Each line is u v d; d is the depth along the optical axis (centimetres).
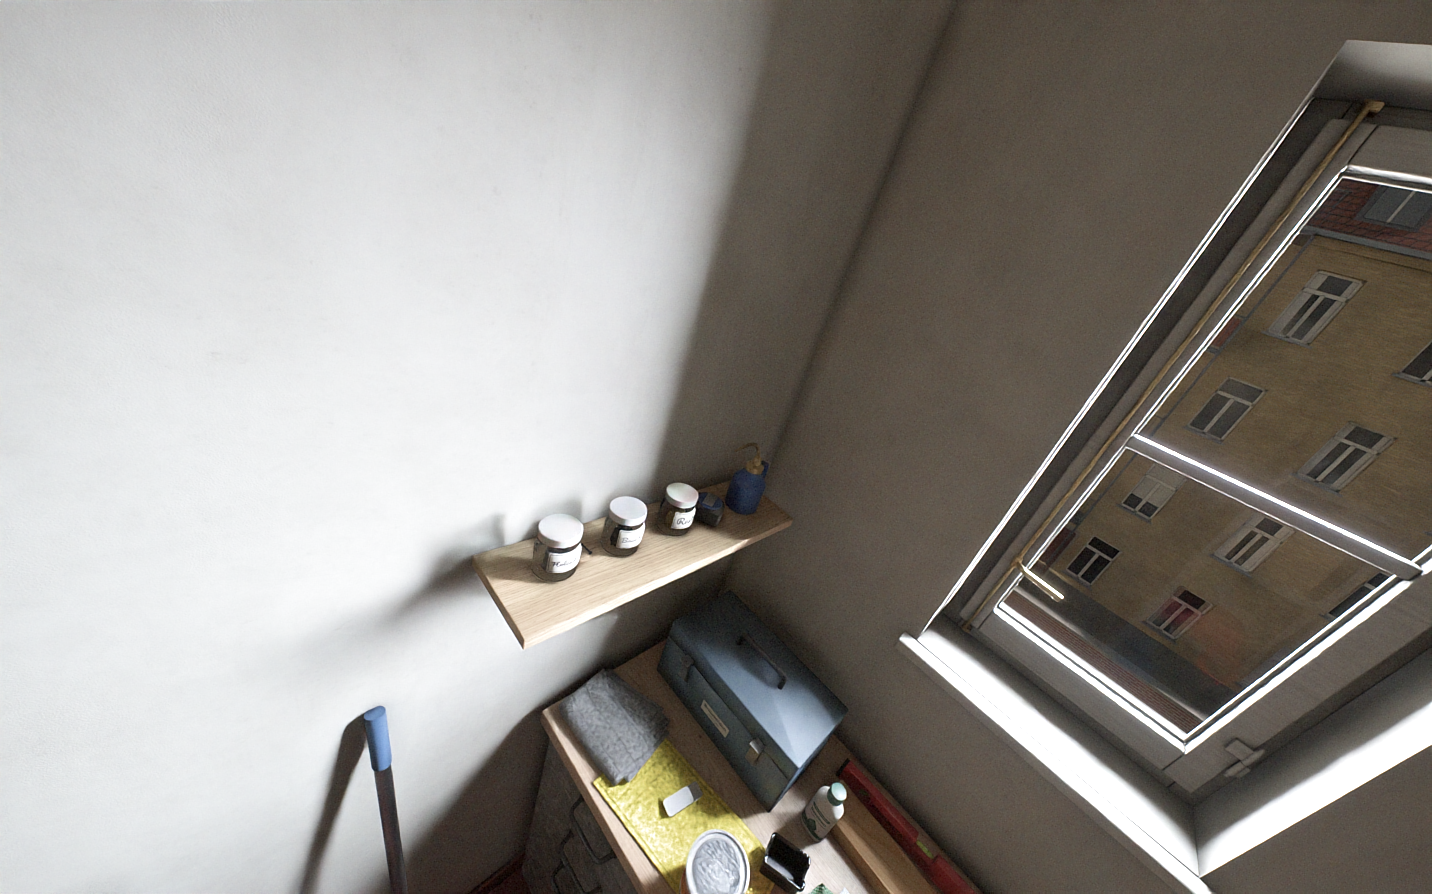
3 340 32.2
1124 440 84.3
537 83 45.6
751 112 64.1
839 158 81.1
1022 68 76.4
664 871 86.5
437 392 54.4
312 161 37.9
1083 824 87.7
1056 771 86.2
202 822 62.4
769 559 130.0
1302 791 71.2
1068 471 90.7
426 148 42.4
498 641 85.1
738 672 106.9
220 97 33.2
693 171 62.6
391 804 78.8
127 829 55.9
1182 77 64.9
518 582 68.9
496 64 42.8
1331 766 69.7
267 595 53.0
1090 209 73.5
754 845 94.7
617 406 75.3
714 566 133.6
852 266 100.8
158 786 55.8
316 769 71.2
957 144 84.2
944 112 84.8
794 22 61.5
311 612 57.7
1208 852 79.2
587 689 107.6
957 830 105.0
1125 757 94.6
